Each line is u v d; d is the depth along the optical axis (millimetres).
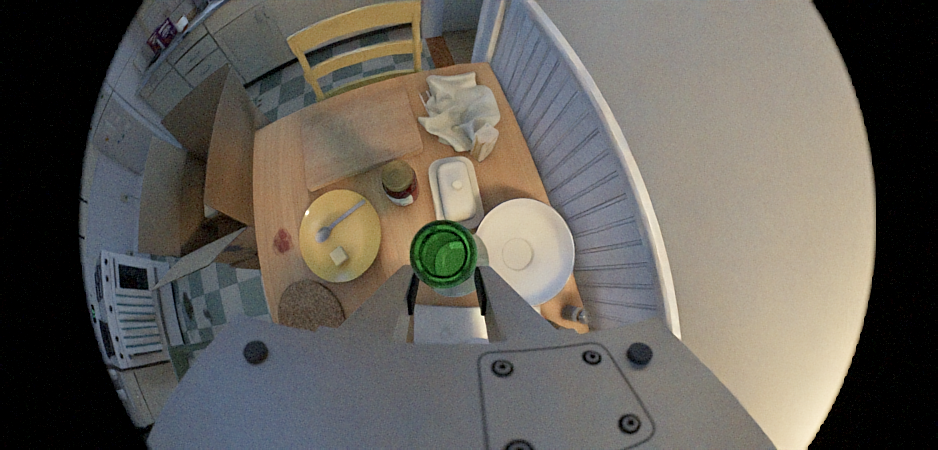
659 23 188
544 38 414
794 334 82
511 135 616
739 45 103
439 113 585
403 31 1533
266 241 471
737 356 174
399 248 524
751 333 156
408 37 1524
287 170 512
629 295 415
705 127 197
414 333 477
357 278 497
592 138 412
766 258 142
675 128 242
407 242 529
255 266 857
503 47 599
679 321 297
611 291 472
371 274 503
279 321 433
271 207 488
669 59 205
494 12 521
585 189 482
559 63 416
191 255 405
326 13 1053
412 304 100
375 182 542
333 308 466
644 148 308
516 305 92
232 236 452
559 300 553
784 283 112
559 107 471
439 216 536
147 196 265
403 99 574
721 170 192
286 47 1124
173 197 405
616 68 297
